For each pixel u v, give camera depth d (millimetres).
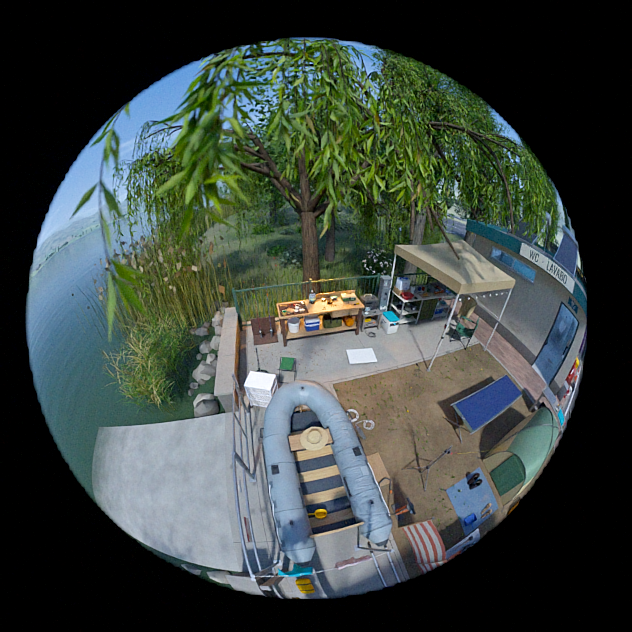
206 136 396
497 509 1375
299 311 4709
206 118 320
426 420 3258
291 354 4799
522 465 1436
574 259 2147
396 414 3439
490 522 1186
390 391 3870
